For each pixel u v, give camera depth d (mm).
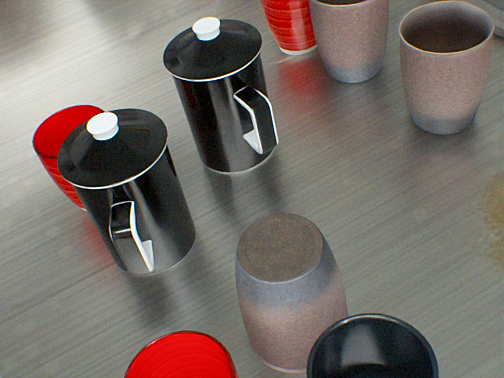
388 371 463
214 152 635
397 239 562
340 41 664
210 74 565
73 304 577
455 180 595
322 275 442
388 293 528
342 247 567
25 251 630
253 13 839
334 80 720
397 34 756
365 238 569
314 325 459
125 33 837
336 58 684
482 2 739
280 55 769
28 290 596
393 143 640
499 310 501
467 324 498
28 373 537
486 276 523
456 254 542
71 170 511
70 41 807
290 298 438
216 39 576
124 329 550
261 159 650
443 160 614
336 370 451
